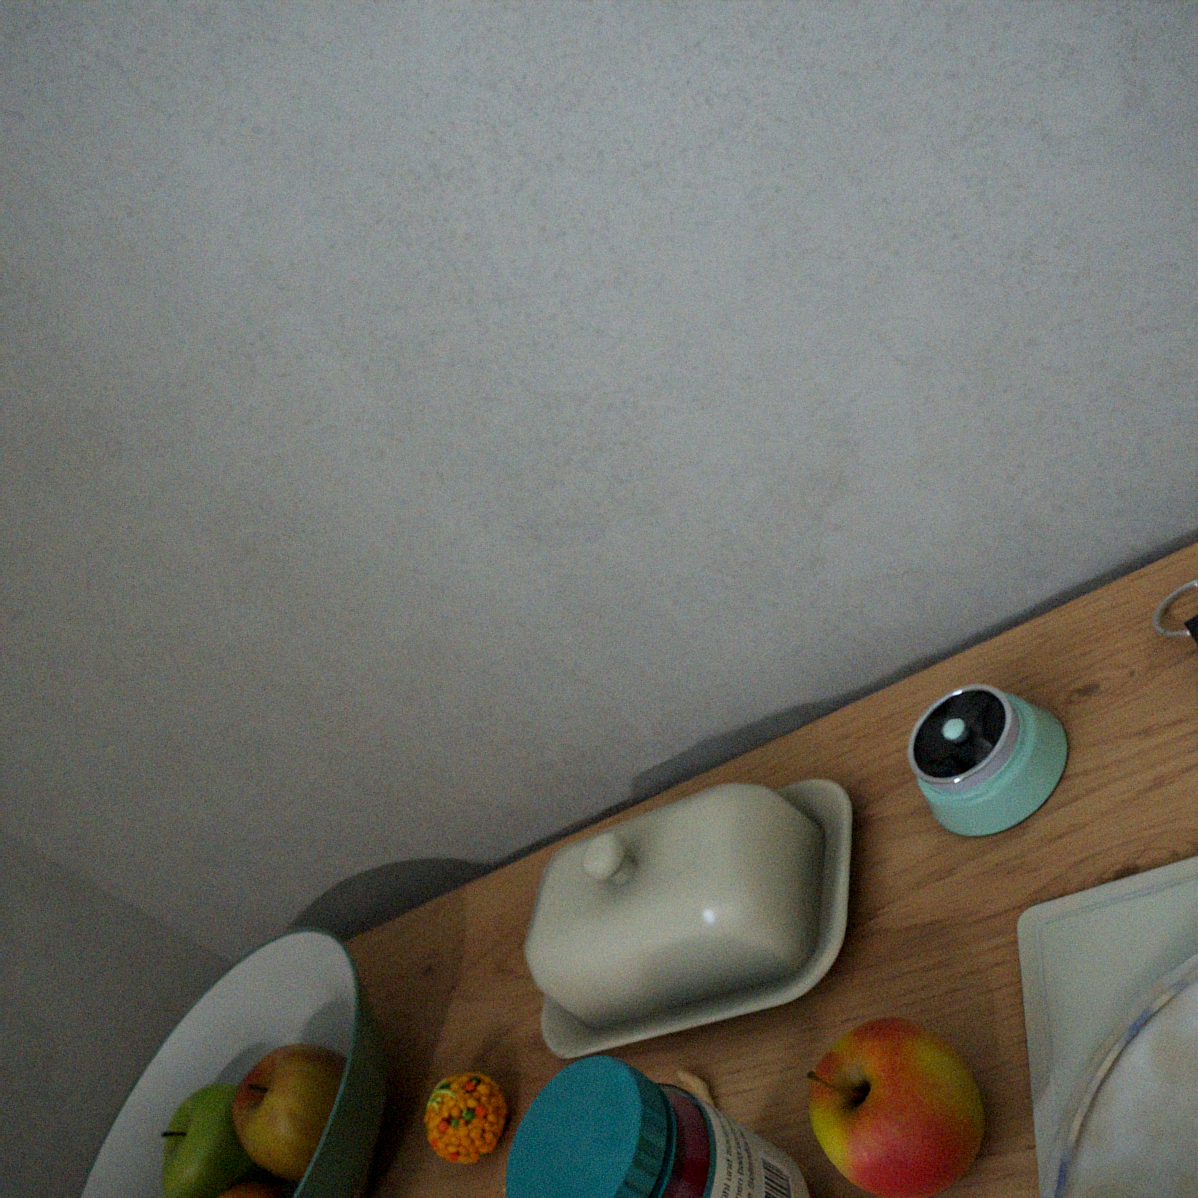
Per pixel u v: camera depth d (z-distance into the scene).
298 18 0.507
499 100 0.519
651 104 0.513
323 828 0.873
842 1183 0.505
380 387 0.621
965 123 0.502
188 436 0.657
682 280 0.563
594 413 0.616
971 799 0.557
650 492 0.644
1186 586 0.569
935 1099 0.448
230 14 0.509
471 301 0.583
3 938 0.889
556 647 0.727
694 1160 0.462
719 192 0.534
